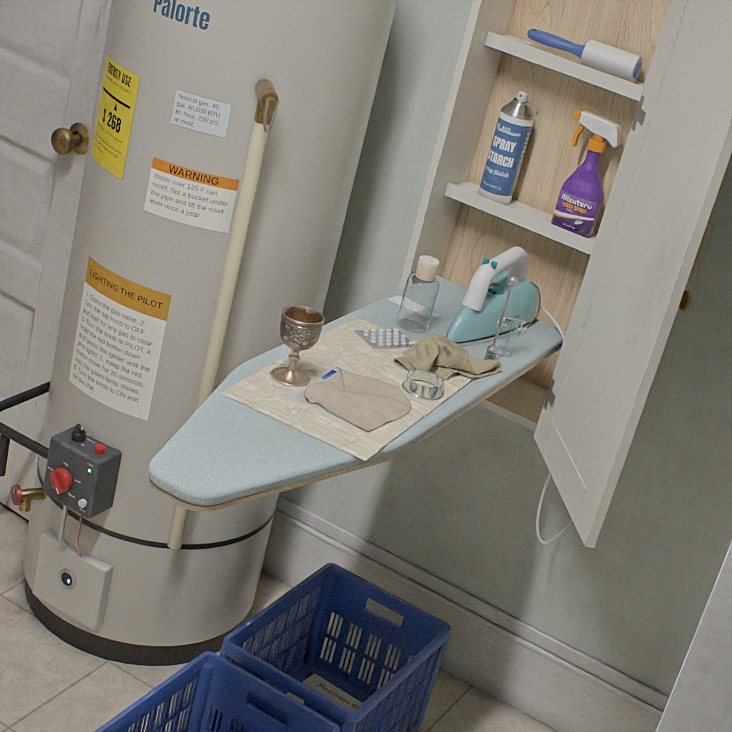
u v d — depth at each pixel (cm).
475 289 261.0
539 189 285.9
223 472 203.0
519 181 287.5
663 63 243.1
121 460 281.5
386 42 267.8
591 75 264.6
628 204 250.1
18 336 325.9
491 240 293.9
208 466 203.5
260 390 227.8
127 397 276.1
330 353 246.1
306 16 246.8
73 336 281.3
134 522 286.4
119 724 248.0
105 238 268.8
